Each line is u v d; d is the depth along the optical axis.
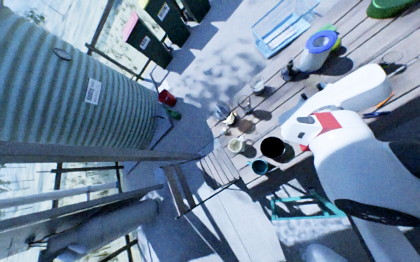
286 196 1.103
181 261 1.617
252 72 1.482
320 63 0.506
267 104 0.653
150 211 1.757
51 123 1.229
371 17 0.472
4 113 0.994
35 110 1.118
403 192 0.119
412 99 0.390
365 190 0.133
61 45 1.318
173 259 1.696
